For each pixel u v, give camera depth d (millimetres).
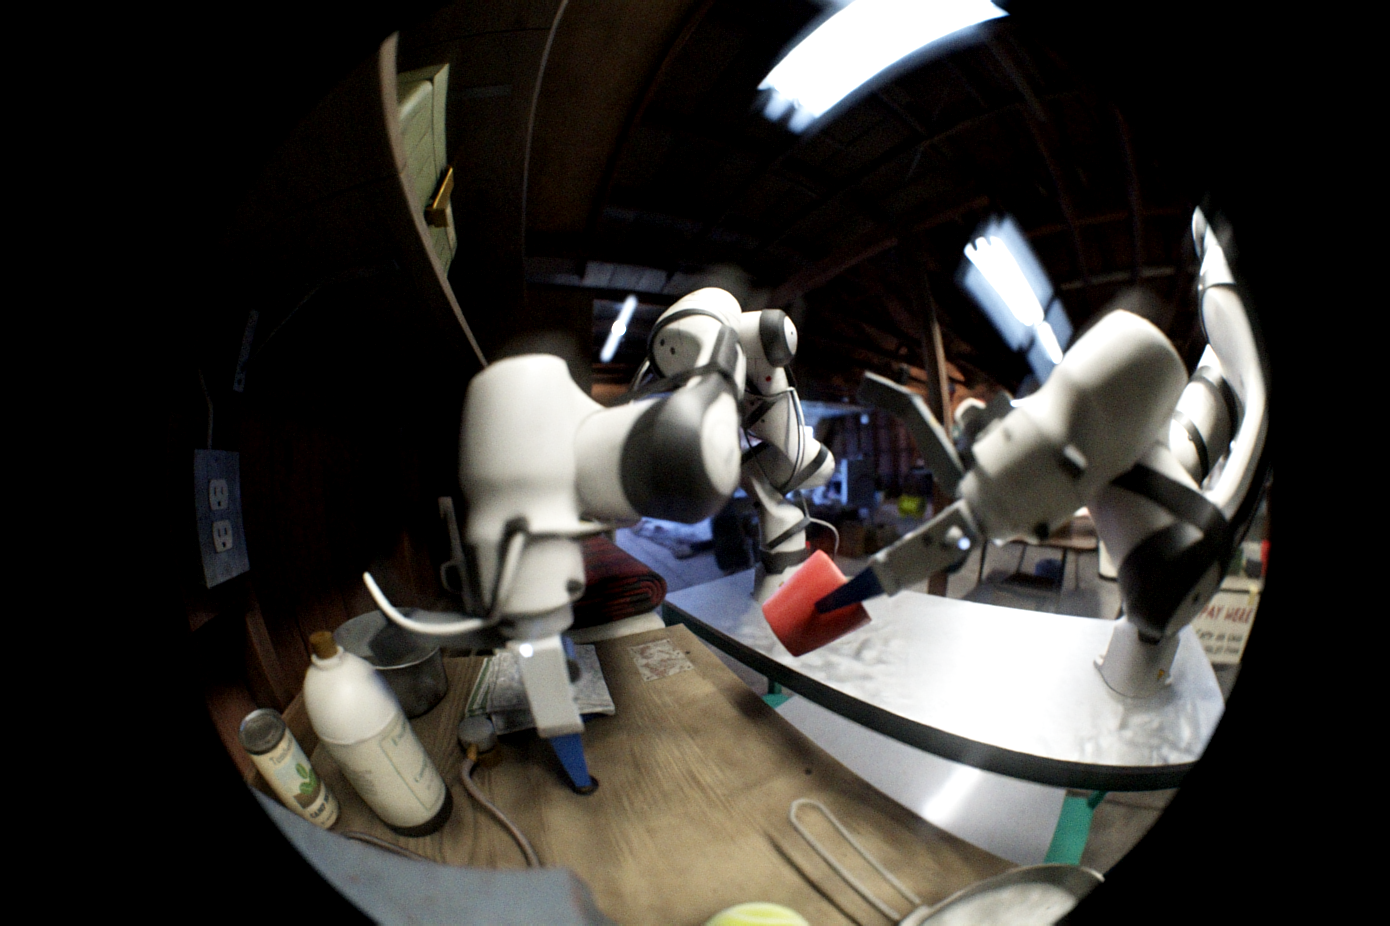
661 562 3821
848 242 1942
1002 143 1088
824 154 1118
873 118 793
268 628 136
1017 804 291
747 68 603
